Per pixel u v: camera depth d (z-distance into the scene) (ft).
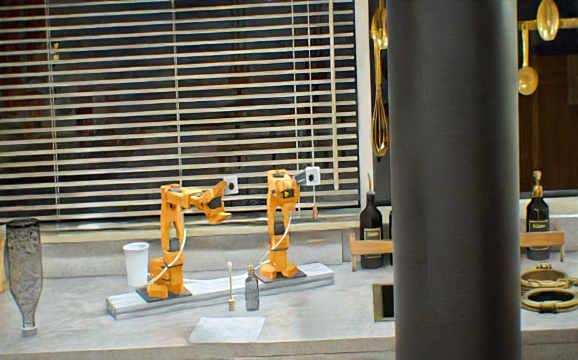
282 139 14.840
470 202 11.010
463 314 11.123
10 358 12.867
